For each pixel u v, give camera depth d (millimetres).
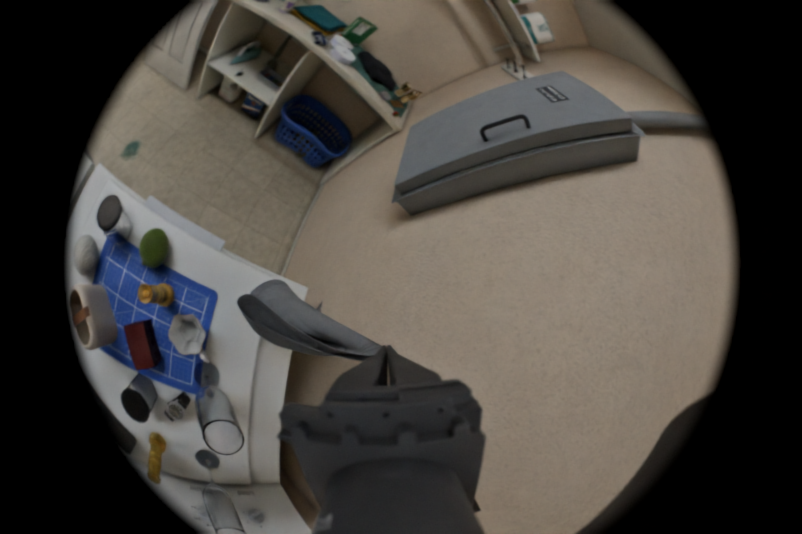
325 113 1271
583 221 264
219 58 388
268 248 1135
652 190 155
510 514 103
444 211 502
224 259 288
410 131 596
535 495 109
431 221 517
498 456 192
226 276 288
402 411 57
